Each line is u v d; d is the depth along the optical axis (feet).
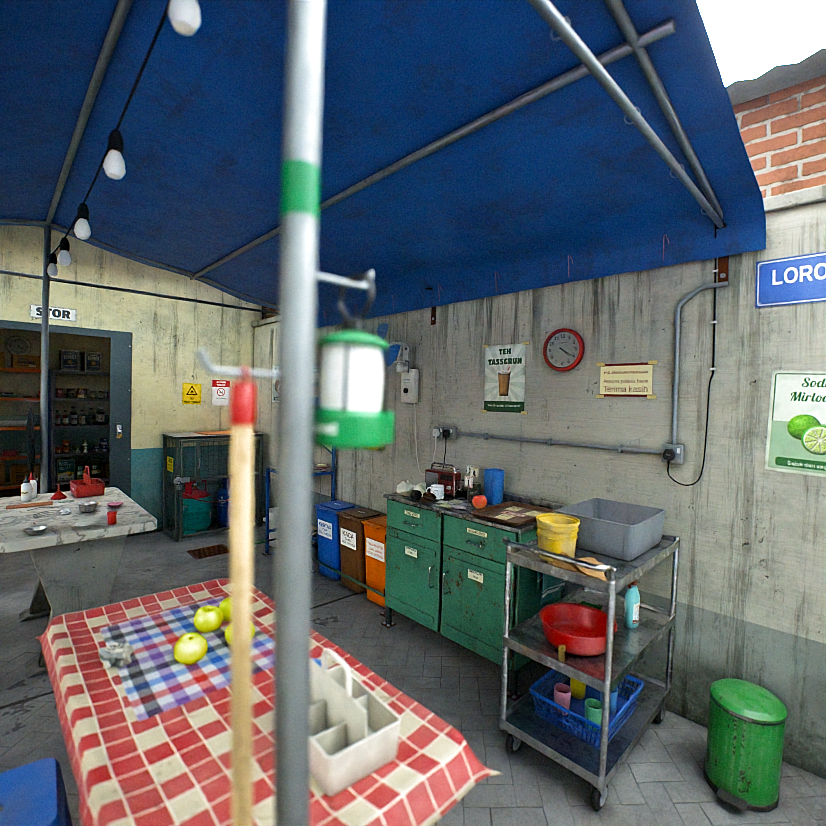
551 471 8.408
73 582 7.737
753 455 6.151
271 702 3.460
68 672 3.645
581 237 7.514
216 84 5.192
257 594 5.303
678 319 6.794
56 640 4.102
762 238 5.986
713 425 6.509
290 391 1.627
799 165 6.122
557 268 8.203
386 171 6.386
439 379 10.480
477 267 9.219
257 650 4.178
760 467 6.090
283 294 1.632
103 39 4.756
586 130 5.104
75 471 23.343
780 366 5.932
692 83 4.276
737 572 6.268
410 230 8.055
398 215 7.655
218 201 7.953
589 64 3.290
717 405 6.473
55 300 13.277
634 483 7.321
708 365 6.558
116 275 14.375
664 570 6.973
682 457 6.728
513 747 5.948
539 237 7.679
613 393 7.573
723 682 5.656
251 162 6.638
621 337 7.482
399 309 11.345
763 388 6.071
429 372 10.714
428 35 4.161
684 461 6.786
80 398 22.266
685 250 6.681
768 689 5.967
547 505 8.347
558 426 8.310
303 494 1.651
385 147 5.993
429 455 10.704
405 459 11.307
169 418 15.645
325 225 8.442
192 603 5.086
